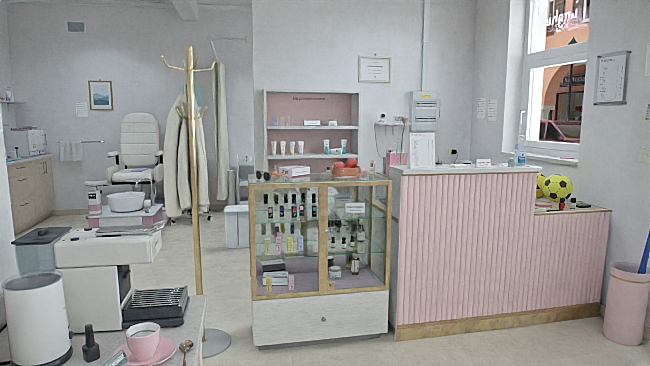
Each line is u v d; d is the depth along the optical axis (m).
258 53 3.952
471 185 2.495
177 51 5.819
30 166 5.045
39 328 0.729
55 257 0.845
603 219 2.749
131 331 0.800
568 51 3.356
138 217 4.707
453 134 4.493
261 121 4.052
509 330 2.687
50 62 5.502
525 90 3.886
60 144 5.606
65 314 0.778
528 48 3.841
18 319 0.716
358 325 2.491
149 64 5.768
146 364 0.769
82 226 5.207
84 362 0.780
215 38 4.009
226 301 3.107
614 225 2.784
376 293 2.484
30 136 5.193
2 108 5.199
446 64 4.359
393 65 4.243
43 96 5.545
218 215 5.873
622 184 2.716
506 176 2.536
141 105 5.825
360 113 3.958
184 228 5.164
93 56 5.603
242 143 6.194
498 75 4.016
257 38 3.930
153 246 0.905
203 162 2.378
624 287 2.455
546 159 3.387
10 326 0.722
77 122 5.683
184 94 2.329
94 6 5.514
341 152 4.035
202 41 5.868
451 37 4.327
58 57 5.514
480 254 2.579
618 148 2.738
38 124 5.583
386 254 2.459
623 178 2.707
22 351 0.724
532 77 3.824
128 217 4.684
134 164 5.623
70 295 0.861
